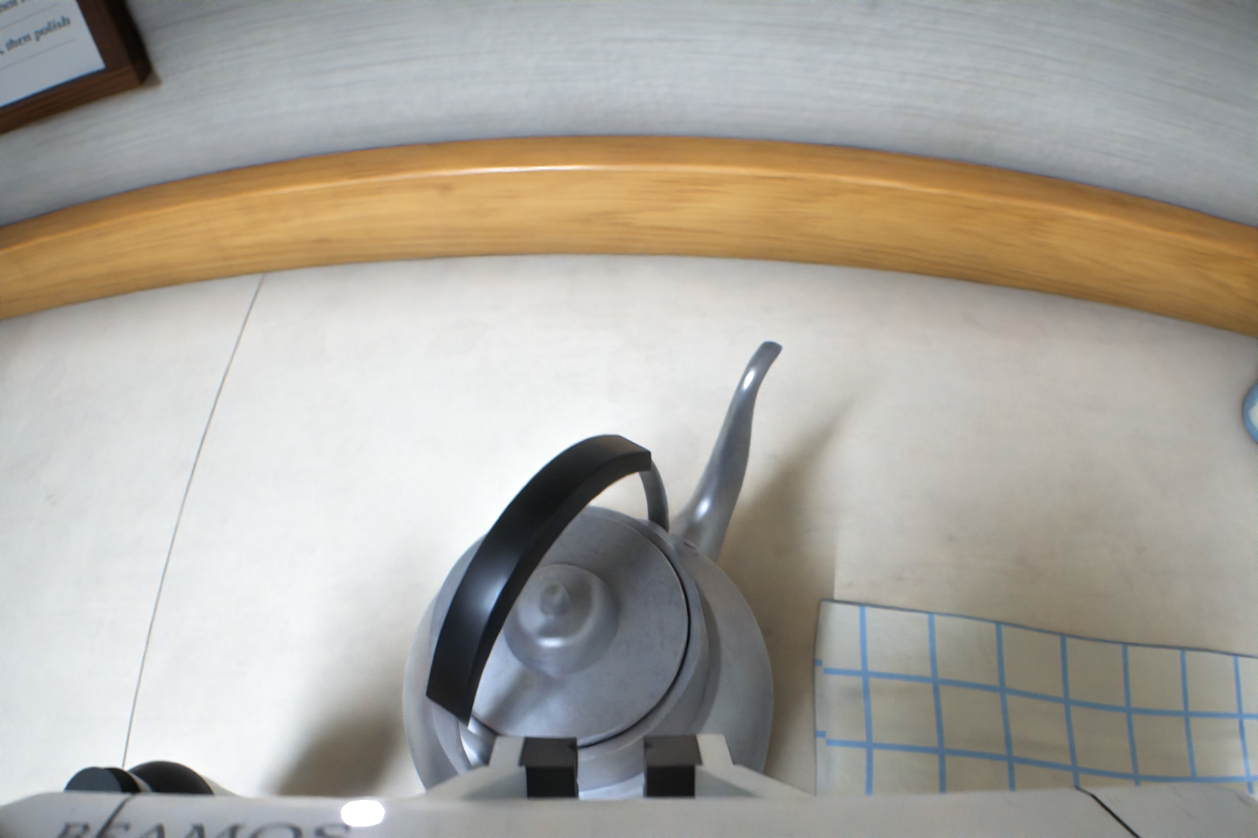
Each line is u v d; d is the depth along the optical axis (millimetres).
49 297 475
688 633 301
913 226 467
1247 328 505
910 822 127
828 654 435
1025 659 440
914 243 480
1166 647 446
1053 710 433
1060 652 442
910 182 439
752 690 337
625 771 307
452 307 486
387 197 444
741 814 127
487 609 229
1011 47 370
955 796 136
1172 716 435
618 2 358
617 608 295
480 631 230
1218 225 450
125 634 425
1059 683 437
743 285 497
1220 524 470
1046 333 499
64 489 448
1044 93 395
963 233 468
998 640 442
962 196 441
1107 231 450
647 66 398
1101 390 490
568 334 483
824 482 463
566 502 234
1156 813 131
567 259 499
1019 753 426
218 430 460
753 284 497
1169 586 457
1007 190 442
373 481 453
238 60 360
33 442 457
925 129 431
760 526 454
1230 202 442
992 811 130
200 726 414
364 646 429
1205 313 499
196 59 352
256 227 453
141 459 454
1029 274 493
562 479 235
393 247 484
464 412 466
